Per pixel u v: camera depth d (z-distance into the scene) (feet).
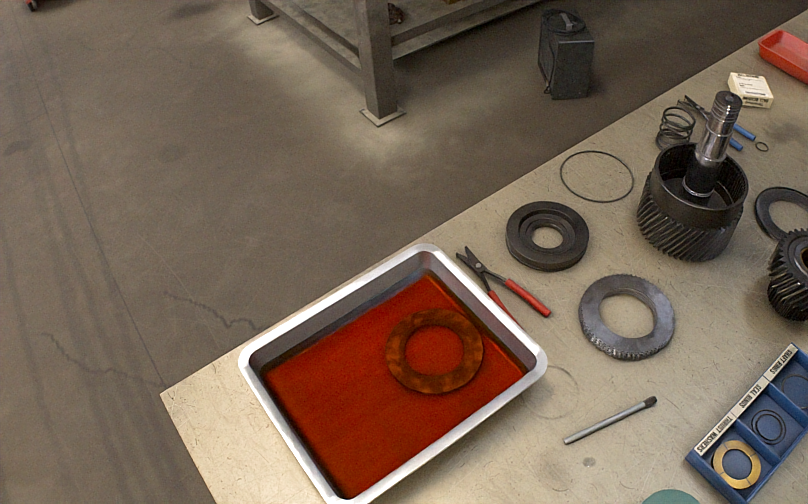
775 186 3.573
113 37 10.864
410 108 8.727
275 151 8.284
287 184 7.850
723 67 4.414
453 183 7.707
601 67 9.235
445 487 2.537
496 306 2.861
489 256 3.324
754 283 3.114
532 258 3.209
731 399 2.700
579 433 2.627
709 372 2.801
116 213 7.707
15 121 9.346
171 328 6.507
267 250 7.155
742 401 2.586
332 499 2.314
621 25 10.062
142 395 5.985
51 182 8.220
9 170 8.495
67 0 12.342
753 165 3.700
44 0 12.544
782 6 10.627
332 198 7.644
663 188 3.058
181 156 8.355
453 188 7.650
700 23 10.120
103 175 8.222
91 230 7.536
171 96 9.342
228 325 6.505
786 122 3.975
